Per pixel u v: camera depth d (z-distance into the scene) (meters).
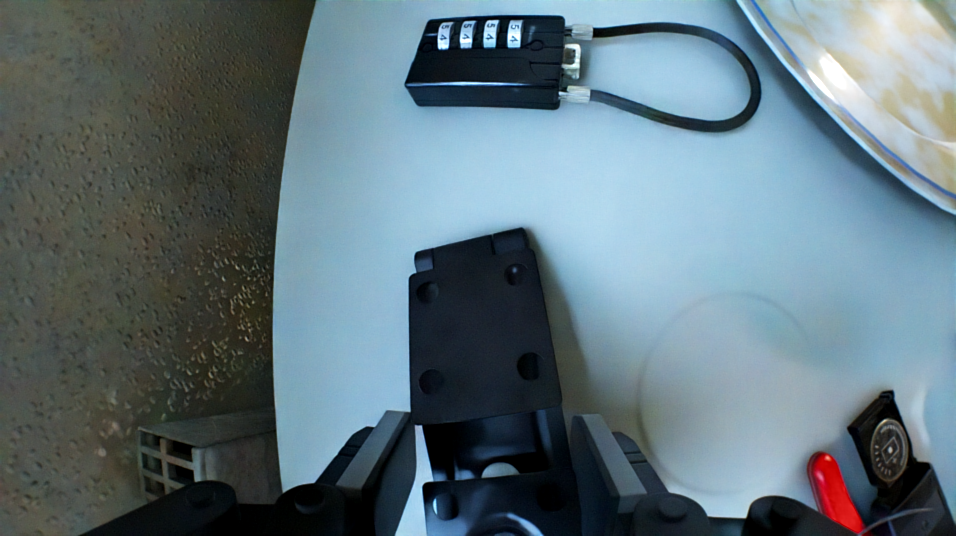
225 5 0.274
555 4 0.134
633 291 0.104
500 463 0.101
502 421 0.087
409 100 0.138
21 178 0.117
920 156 0.073
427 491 0.081
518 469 0.084
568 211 0.114
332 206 0.134
